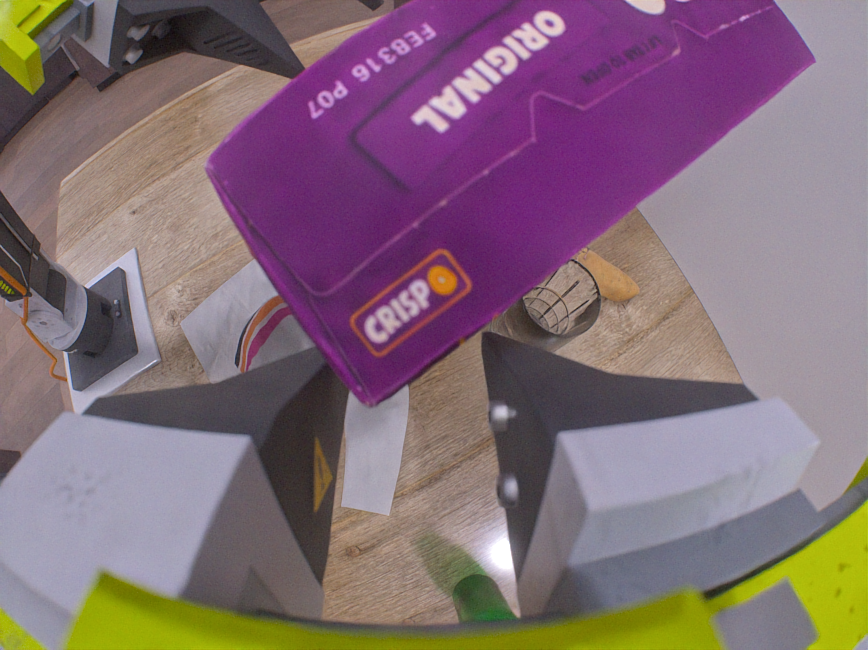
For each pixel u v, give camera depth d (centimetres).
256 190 6.3
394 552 37.5
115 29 5.6
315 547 5.5
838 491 29.8
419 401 42.8
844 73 14.5
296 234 6.4
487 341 9.1
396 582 36.4
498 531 39.0
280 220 6.4
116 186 48.7
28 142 149.5
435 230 6.4
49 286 27.1
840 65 14.4
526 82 5.9
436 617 35.3
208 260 45.9
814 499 34.9
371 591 35.8
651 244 51.5
